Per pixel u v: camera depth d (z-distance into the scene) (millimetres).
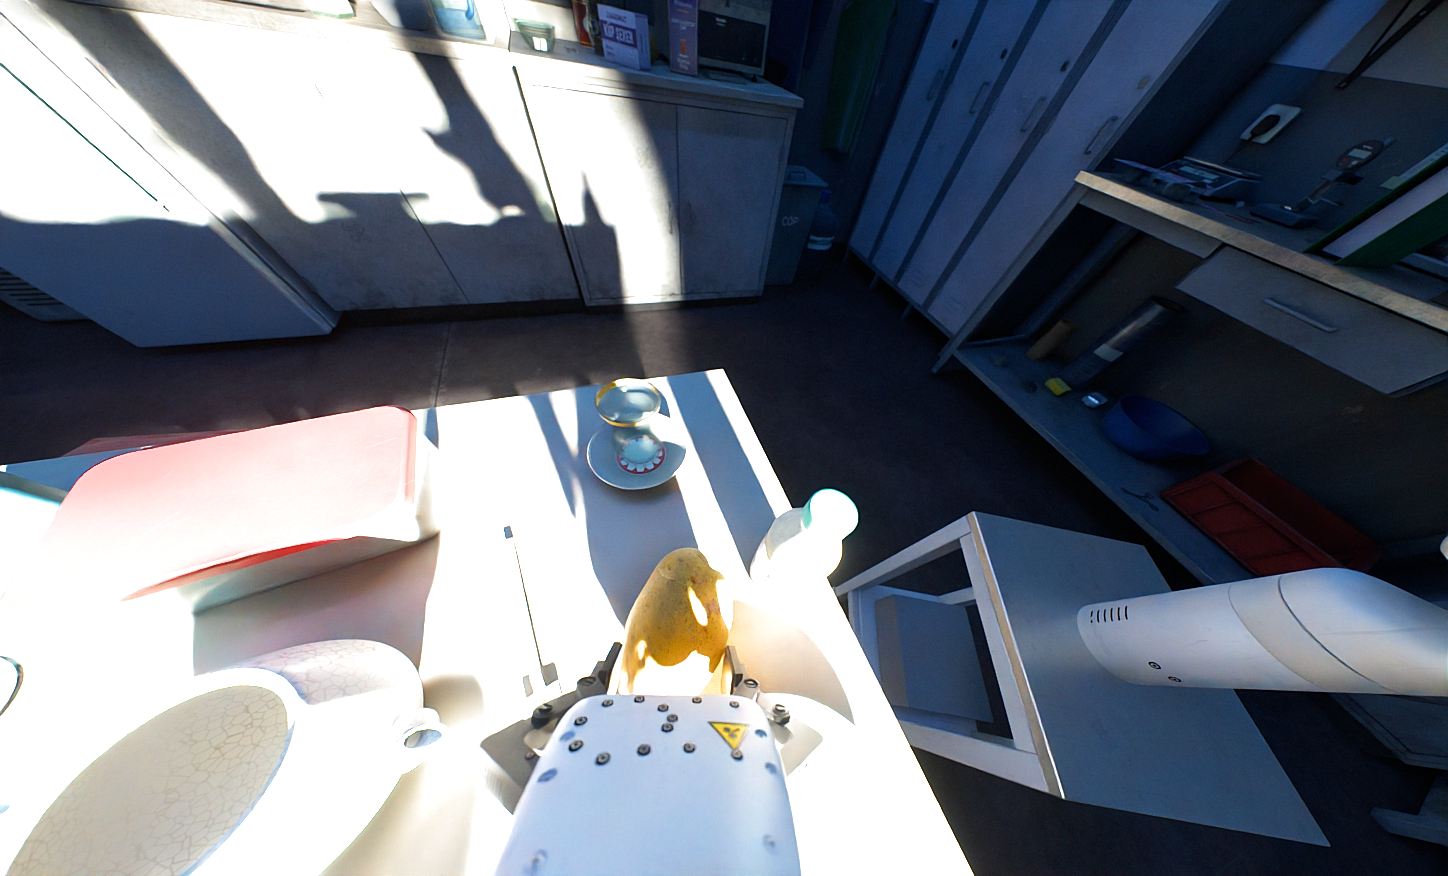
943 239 1762
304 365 1258
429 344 1416
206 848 171
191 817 175
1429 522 1016
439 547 281
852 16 1499
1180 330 1376
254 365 1226
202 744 186
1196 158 1136
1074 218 1368
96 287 1007
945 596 847
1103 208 1075
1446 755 873
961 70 1511
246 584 247
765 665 265
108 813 158
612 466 344
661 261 1594
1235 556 1089
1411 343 703
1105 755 330
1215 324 1293
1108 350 1395
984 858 738
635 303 1739
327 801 156
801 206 1803
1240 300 880
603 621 267
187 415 1076
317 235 1138
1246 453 1294
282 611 241
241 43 825
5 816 128
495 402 380
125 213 918
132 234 951
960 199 1639
